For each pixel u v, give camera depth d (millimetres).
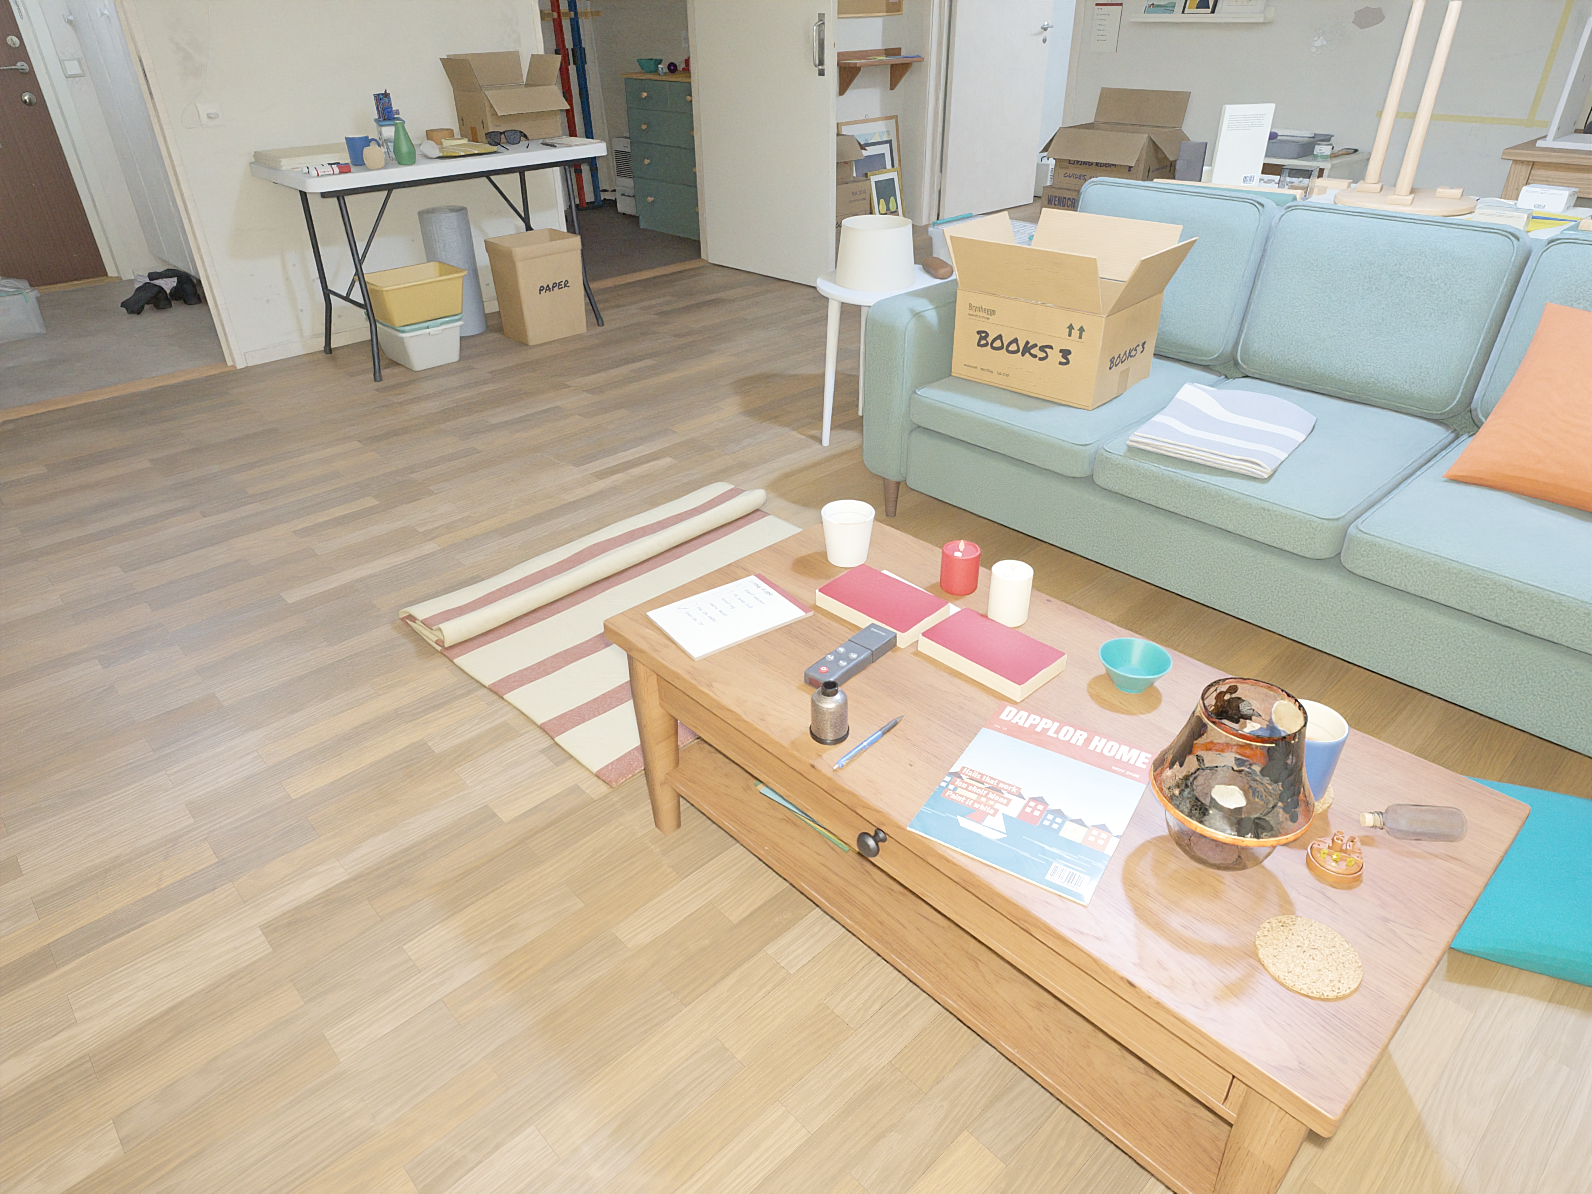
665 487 2964
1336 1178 1222
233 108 3671
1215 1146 1117
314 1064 1376
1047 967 1110
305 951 1540
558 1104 1320
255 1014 1446
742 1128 1288
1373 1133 1269
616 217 6568
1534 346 1891
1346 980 954
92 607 2430
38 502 2950
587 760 1897
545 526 2760
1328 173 4073
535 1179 1237
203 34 3529
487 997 1464
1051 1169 1237
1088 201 2601
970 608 1549
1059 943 1022
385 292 3705
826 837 1532
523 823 1770
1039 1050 1222
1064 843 1114
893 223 3005
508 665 2173
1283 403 2117
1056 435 2194
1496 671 1720
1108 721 1305
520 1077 1354
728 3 4622
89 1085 1355
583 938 1552
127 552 2671
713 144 5032
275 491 2987
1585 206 3841
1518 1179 1217
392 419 3482
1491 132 3968
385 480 3042
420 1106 1321
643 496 2914
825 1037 1398
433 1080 1353
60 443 3344
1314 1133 1270
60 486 3045
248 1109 1322
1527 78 3829
